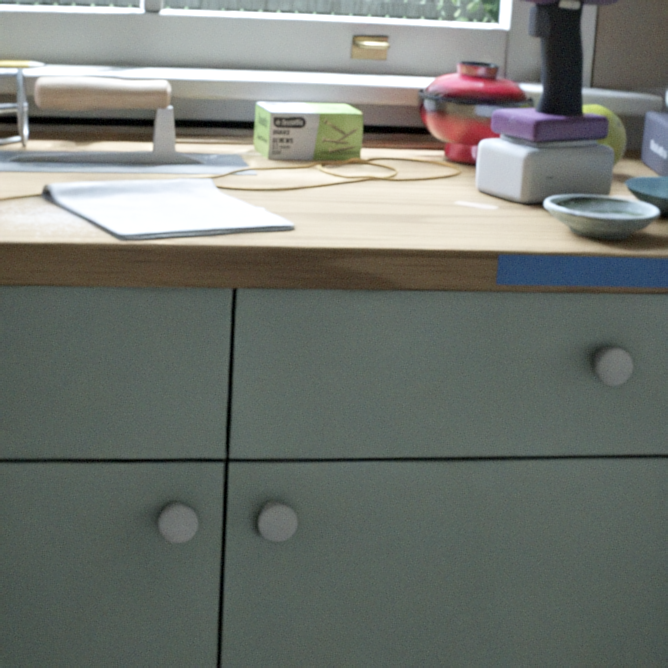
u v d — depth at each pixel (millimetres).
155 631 1326
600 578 1385
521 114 1447
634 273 1275
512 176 1441
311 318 1274
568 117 1451
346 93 1699
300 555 1329
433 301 1288
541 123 1427
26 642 1309
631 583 1392
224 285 1221
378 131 1871
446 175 1552
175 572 1314
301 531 1323
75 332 1244
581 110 1473
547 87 1460
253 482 1304
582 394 1334
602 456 1360
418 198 1440
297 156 1603
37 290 1230
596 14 1780
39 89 1486
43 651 1313
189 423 1281
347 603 1349
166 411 1275
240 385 1279
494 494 1345
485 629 1379
